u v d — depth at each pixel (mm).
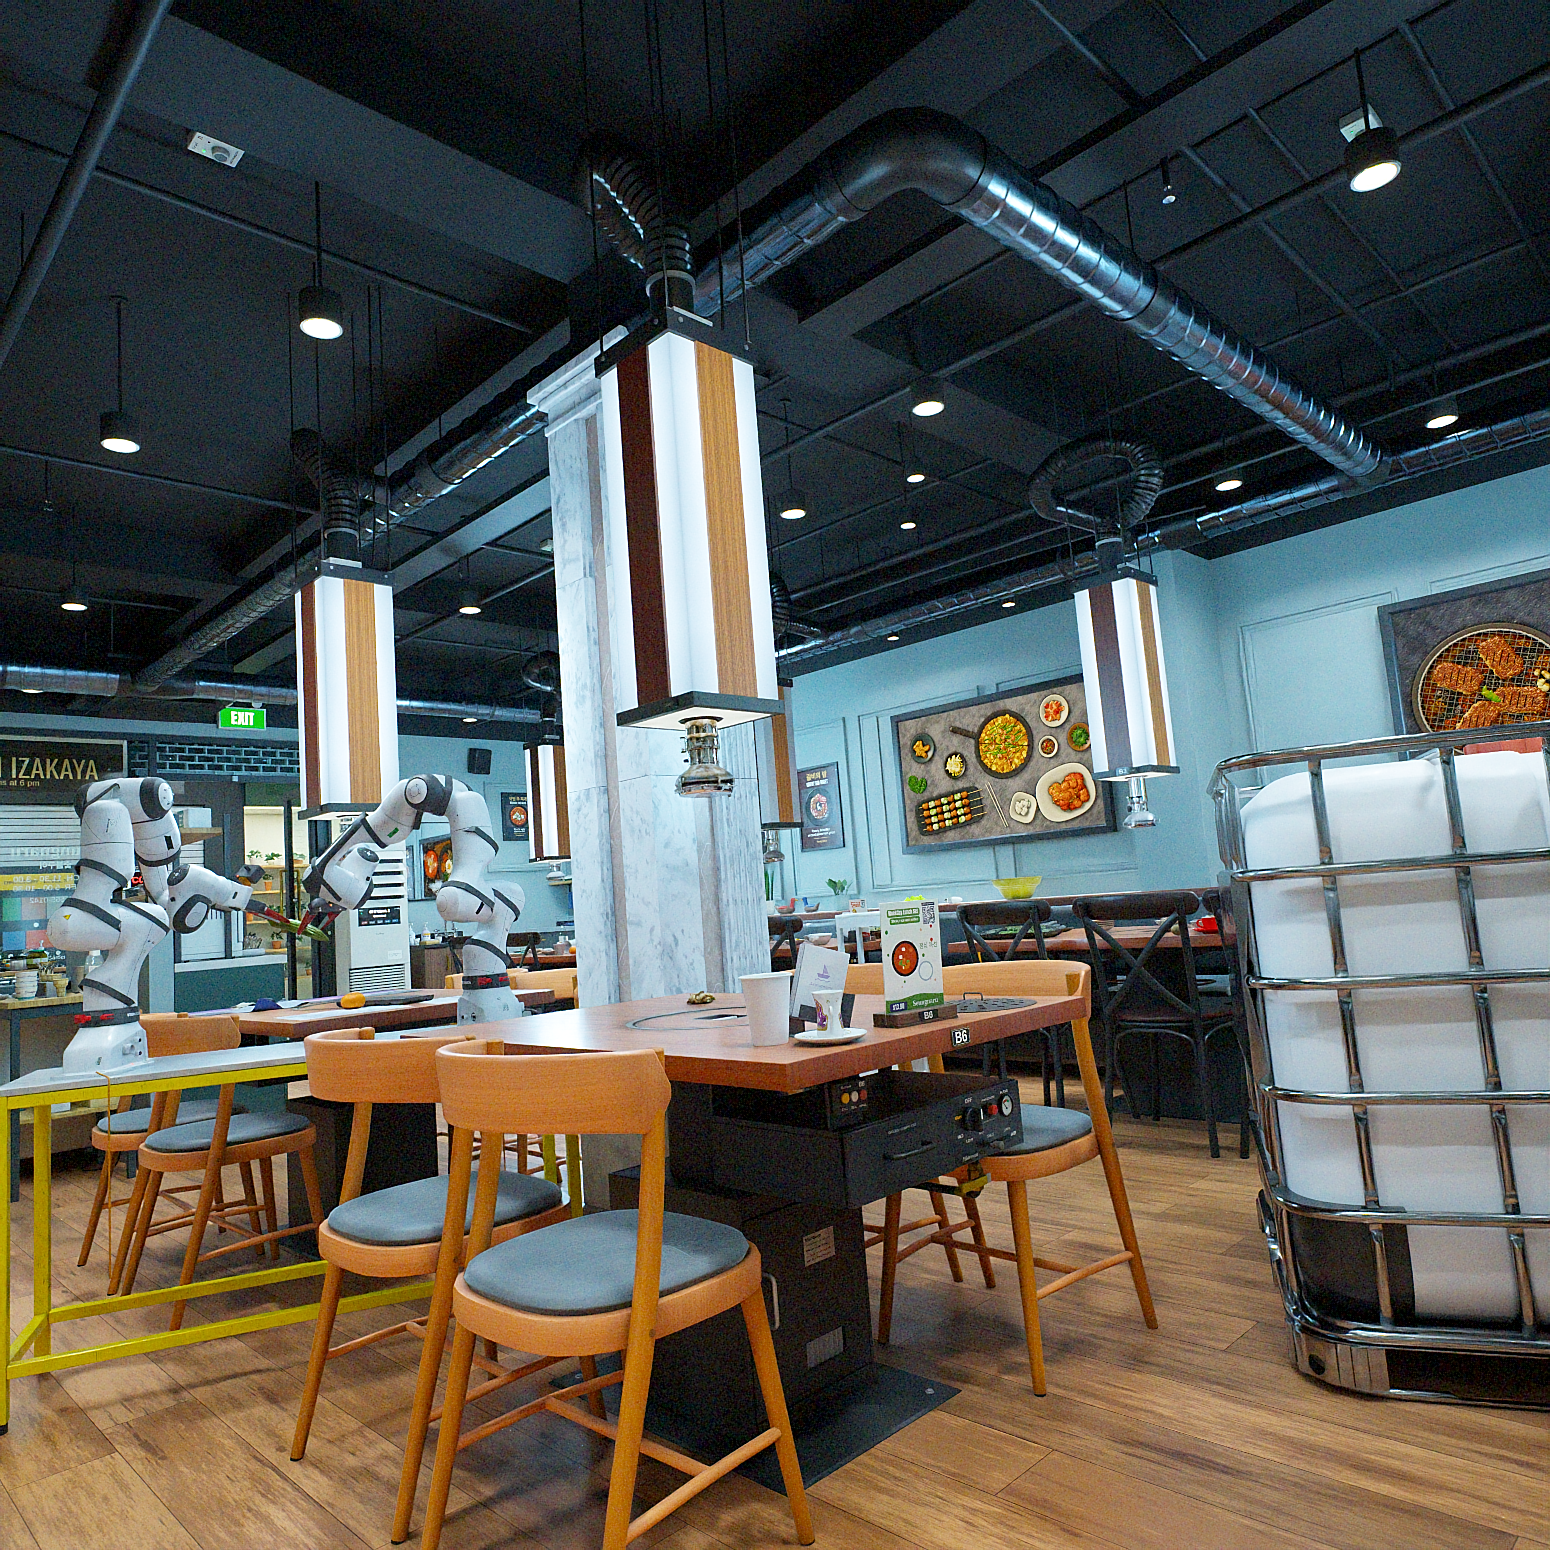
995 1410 2007
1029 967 2578
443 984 9053
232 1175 4546
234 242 3609
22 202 3342
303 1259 3280
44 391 4467
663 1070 1525
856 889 7854
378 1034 2886
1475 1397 1899
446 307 4081
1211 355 3573
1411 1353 2110
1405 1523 1575
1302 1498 1656
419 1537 1732
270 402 4700
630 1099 1495
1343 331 4793
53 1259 3486
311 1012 3341
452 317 4151
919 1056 1750
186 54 2531
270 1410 2243
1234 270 4237
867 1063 1661
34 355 4195
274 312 4029
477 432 3814
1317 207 3870
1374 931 2015
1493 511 5103
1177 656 5691
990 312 4410
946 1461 1841
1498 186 3576
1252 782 5874
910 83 2874
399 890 8982
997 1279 2675
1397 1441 1797
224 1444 2106
